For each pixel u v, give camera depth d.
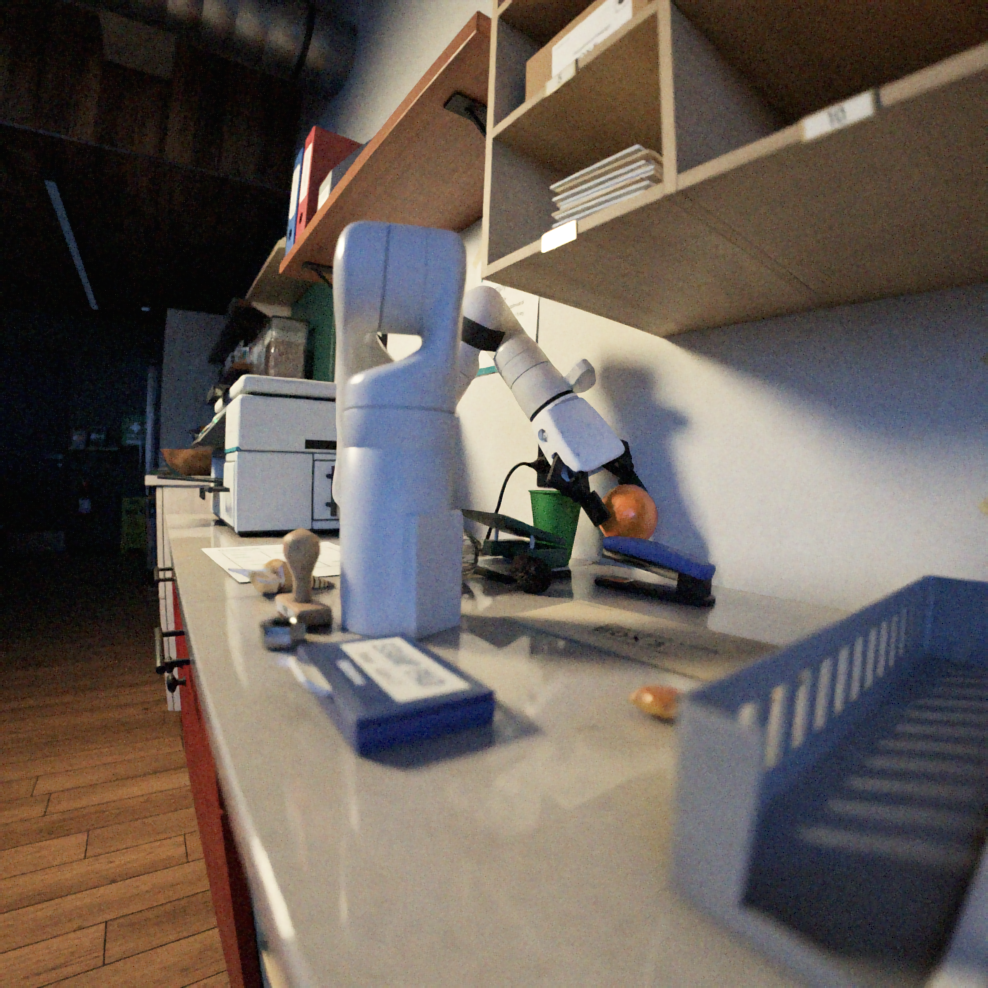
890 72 0.341
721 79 0.352
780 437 0.564
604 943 0.118
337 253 0.361
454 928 0.123
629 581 0.591
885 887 0.126
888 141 0.236
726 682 0.149
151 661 2.192
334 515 0.951
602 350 0.790
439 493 0.393
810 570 0.536
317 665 0.270
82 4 1.868
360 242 0.353
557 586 0.595
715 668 0.322
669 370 0.690
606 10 0.385
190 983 0.735
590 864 0.150
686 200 0.330
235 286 4.049
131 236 2.982
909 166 0.253
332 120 2.018
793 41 0.329
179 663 0.564
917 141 0.231
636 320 0.627
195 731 0.660
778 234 0.362
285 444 0.928
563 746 0.229
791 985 0.102
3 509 3.572
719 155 0.351
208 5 1.493
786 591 0.560
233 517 0.895
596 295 0.547
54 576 3.688
